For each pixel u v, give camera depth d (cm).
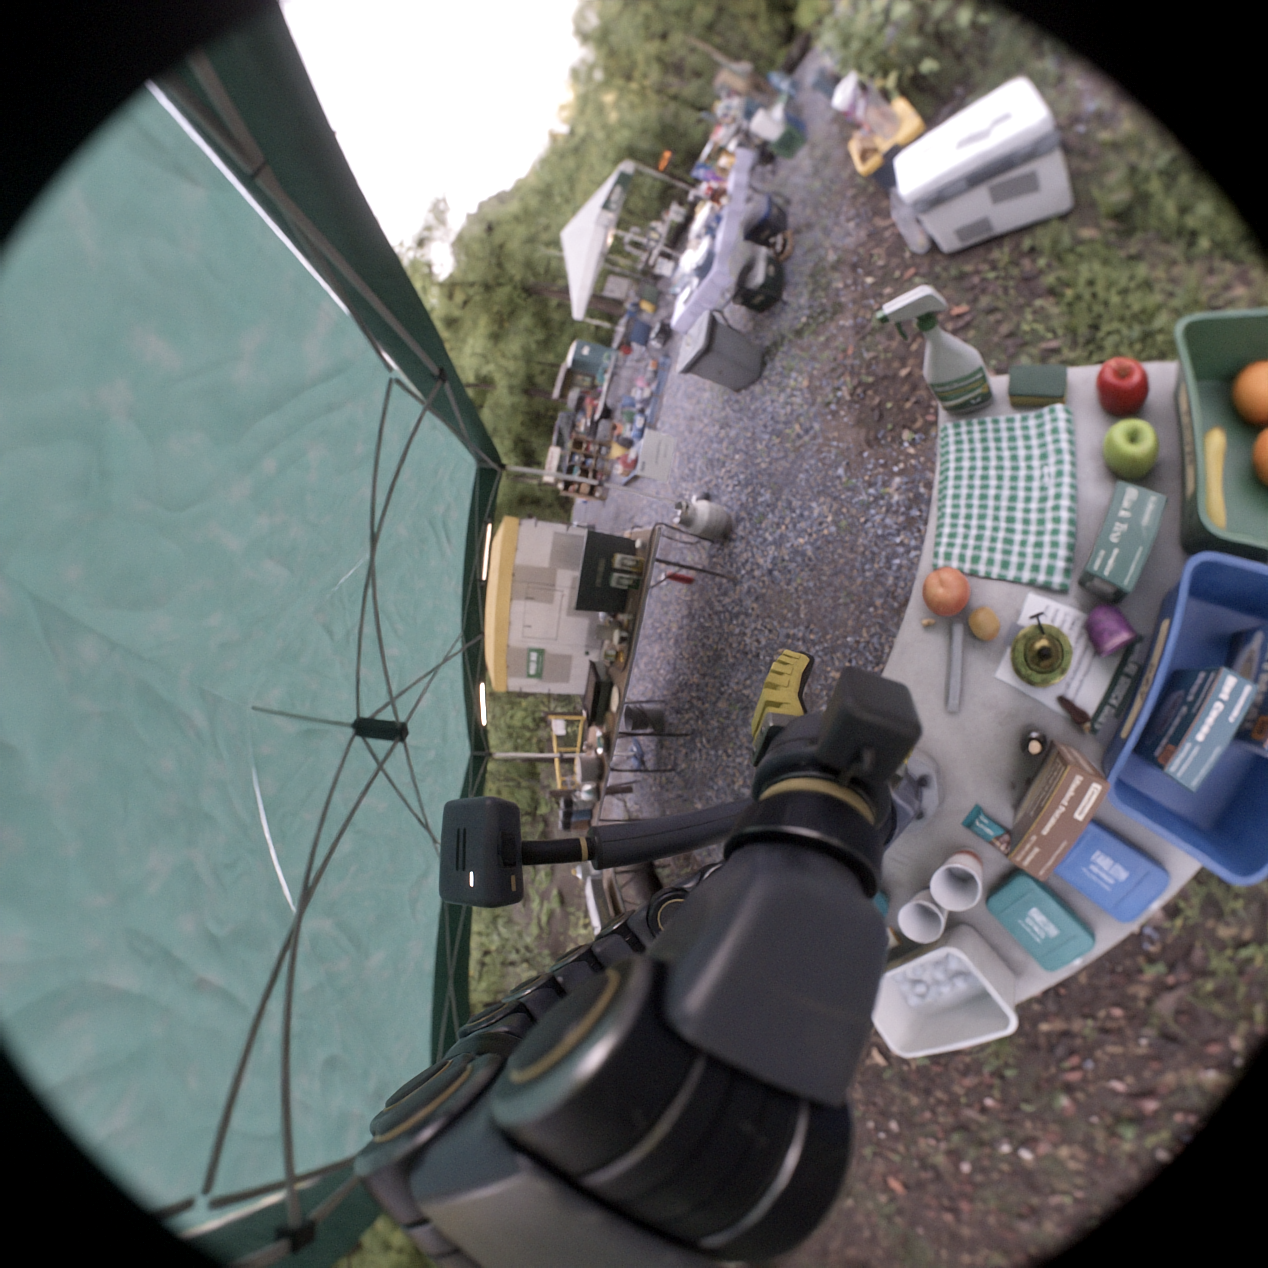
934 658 33.2
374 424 62.5
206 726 32.9
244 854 30.3
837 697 6.3
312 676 100.4
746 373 155.2
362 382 44.4
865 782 6.1
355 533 95.5
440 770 209.2
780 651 153.7
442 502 165.0
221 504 23.4
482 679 254.3
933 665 33.3
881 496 91.0
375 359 42.1
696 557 254.1
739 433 188.9
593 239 203.8
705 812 31.1
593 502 913.1
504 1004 8.5
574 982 12.7
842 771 6.0
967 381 15.1
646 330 306.5
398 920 85.4
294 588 70.7
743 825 6.2
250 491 30.6
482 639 233.8
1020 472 15.1
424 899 113.1
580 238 217.5
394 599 148.9
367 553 120.5
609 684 218.3
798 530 141.7
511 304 603.4
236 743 48.2
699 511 190.7
